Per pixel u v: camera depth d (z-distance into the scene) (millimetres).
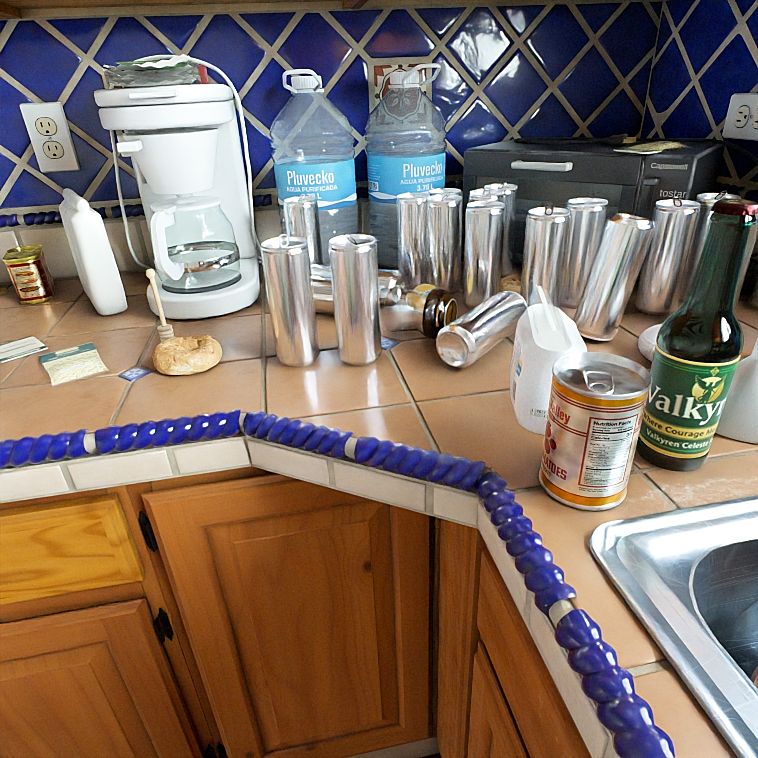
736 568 413
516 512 439
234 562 724
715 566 406
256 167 1064
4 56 911
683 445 462
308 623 804
